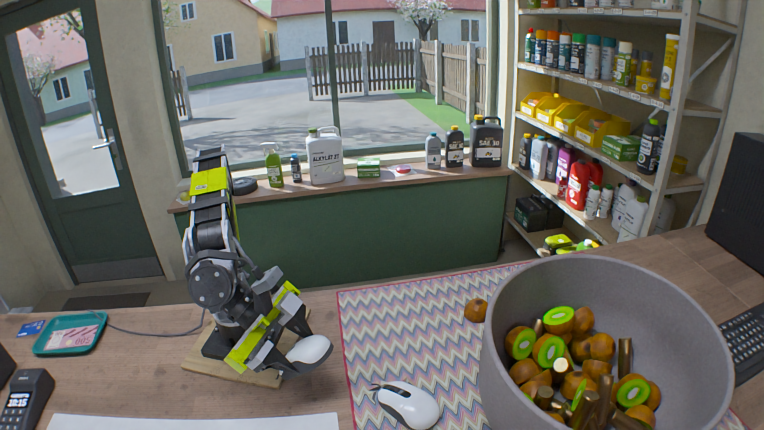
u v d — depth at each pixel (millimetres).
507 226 2638
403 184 2052
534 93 2009
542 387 451
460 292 809
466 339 684
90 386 561
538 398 441
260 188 2044
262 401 573
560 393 530
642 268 508
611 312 567
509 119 2244
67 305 2112
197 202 589
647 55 1185
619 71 1190
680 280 758
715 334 367
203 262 467
